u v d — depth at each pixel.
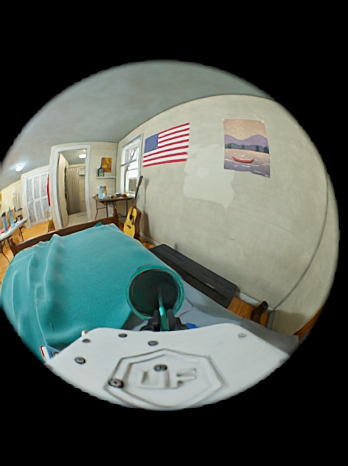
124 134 1.623
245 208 0.720
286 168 0.316
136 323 0.309
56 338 0.099
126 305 0.355
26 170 0.973
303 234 0.326
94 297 0.367
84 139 1.358
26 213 1.715
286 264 0.478
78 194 3.273
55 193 1.538
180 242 1.388
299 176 0.236
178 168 1.102
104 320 0.285
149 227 1.830
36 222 2.221
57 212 1.733
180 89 0.353
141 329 0.069
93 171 2.018
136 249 0.738
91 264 0.556
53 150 0.997
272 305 0.554
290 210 0.405
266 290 0.635
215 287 0.847
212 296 0.759
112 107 0.616
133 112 0.854
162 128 1.031
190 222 1.197
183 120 0.783
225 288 0.825
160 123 1.014
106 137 1.598
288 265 0.460
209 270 1.061
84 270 0.499
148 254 0.694
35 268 0.352
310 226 0.252
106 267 0.556
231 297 0.724
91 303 0.335
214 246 1.039
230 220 0.853
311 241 0.250
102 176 2.133
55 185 1.462
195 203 1.084
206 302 0.409
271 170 0.437
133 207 1.601
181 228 1.318
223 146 0.657
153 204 1.601
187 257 1.263
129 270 0.561
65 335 0.140
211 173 0.852
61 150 1.154
